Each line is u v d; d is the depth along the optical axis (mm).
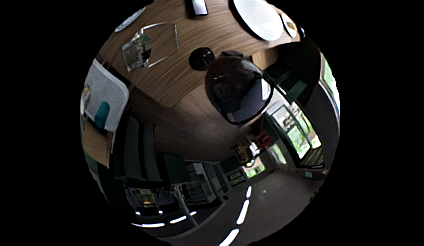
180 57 196
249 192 2919
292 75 675
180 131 1709
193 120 1614
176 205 3091
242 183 4466
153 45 136
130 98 810
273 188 1925
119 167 453
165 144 1855
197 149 2692
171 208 2685
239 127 2616
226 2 64
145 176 655
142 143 899
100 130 702
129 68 129
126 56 112
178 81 250
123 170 430
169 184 1546
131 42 79
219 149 3530
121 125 775
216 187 3388
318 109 429
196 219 1731
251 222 728
